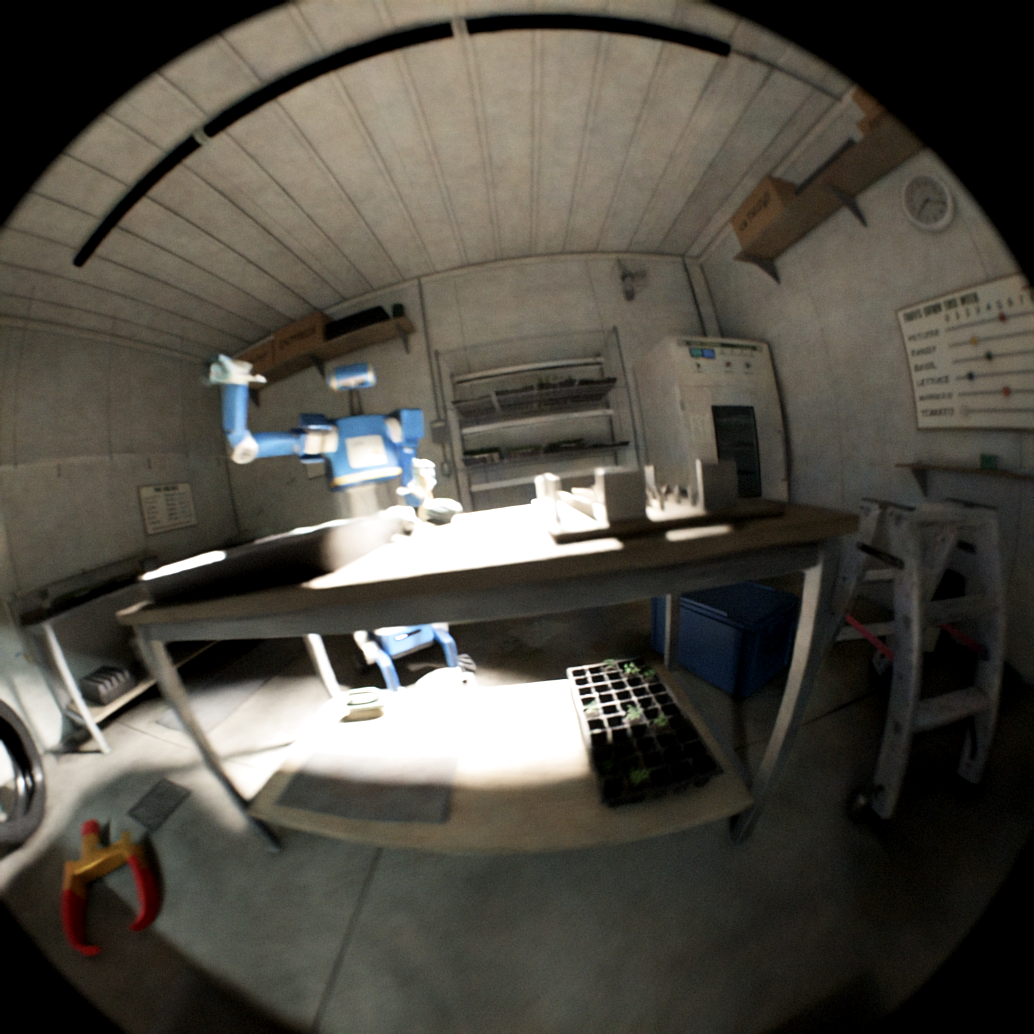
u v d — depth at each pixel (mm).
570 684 1084
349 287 2240
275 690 1614
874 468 1148
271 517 3036
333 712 1076
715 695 1095
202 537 2566
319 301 2304
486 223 1748
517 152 1048
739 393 1796
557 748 805
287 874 575
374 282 2274
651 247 2034
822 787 544
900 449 925
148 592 455
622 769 663
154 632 477
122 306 1051
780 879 380
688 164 973
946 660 614
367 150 863
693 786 576
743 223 1150
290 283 1887
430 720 999
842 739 649
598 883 545
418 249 1949
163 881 406
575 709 951
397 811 645
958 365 399
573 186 1358
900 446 920
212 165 523
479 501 2869
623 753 712
